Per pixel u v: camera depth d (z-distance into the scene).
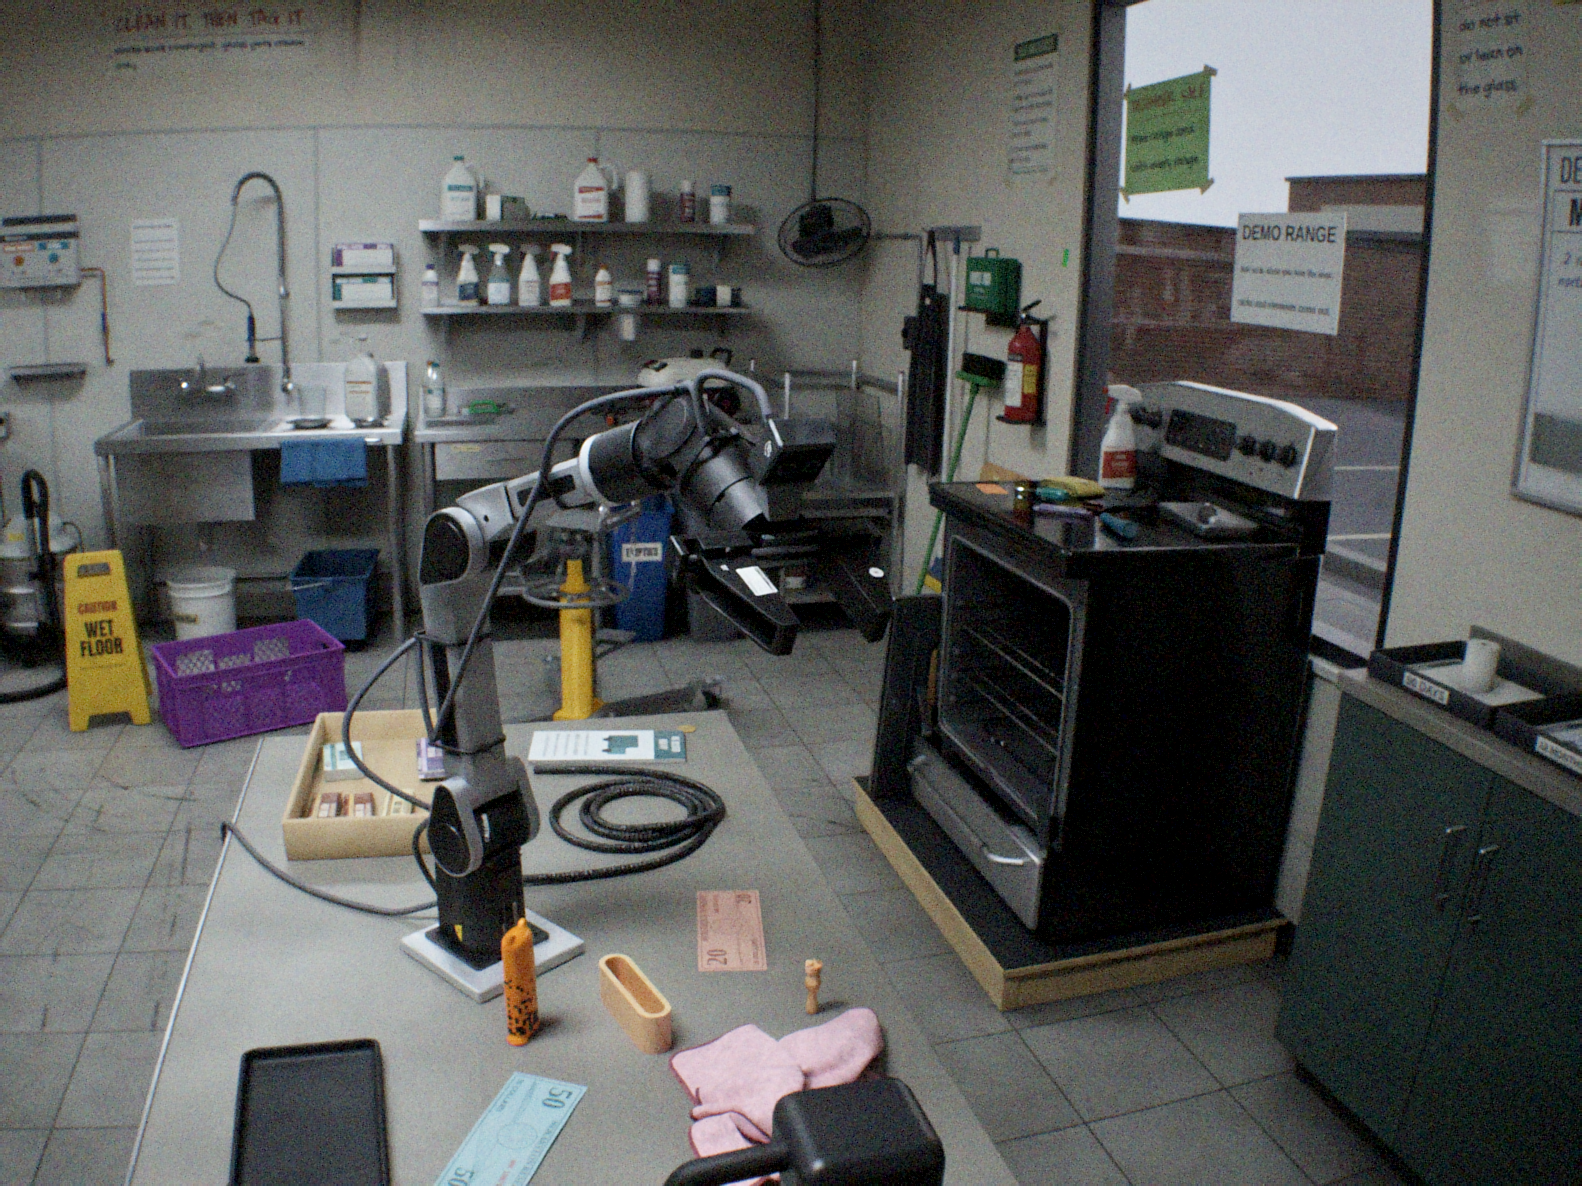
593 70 5.030
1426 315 2.273
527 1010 1.013
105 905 2.812
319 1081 0.938
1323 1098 2.243
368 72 4.781
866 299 5.566
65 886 2.879
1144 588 2.446
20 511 4.815
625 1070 0.990
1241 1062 2.392
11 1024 2.292
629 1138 0.906
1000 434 4.271
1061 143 3.706
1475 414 2.164
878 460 5.513
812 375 5.564
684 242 5.326
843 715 4.328
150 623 5.064
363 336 4.880
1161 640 2.490
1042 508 2.742
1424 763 1.912
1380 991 2.006
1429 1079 1.868
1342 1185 2.001
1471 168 2.106
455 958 1.119
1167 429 2.996
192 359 4.877
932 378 4.619
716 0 5.087
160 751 3.756
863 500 5.499
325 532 5.219
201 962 1.097
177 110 4.601
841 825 3.483
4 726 3.856
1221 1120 2.211
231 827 1.365
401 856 1.337
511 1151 0.879
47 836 3.128
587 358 5.343
